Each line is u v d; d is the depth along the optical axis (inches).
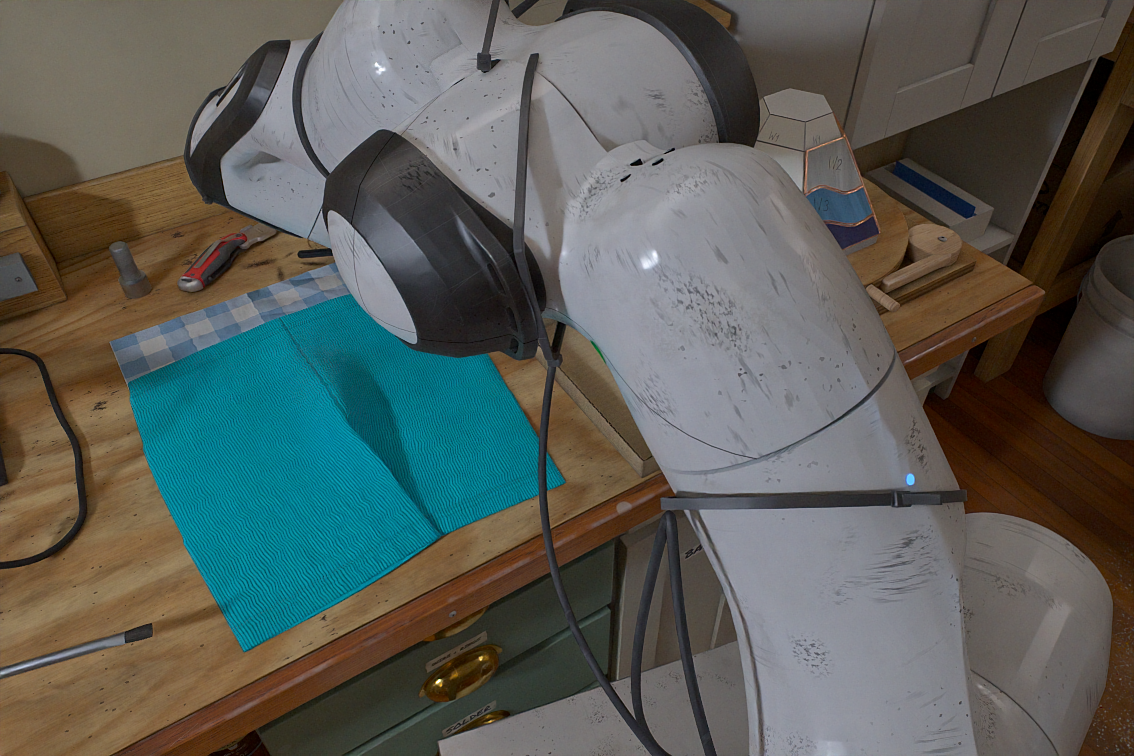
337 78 16.98
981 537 17.44
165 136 41.55
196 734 25.43
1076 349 75.38
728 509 12.83
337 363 35.47
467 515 30.70
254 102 21.12
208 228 43.97
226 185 27.18
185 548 30.02
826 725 13.66
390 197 13.38
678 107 14.91
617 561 41.44
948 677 13.29
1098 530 70.14
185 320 38.68
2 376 36.31
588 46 14.88
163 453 32.88
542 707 30.39
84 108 38.98
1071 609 16.10
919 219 43.92
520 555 29.66
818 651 13.59
